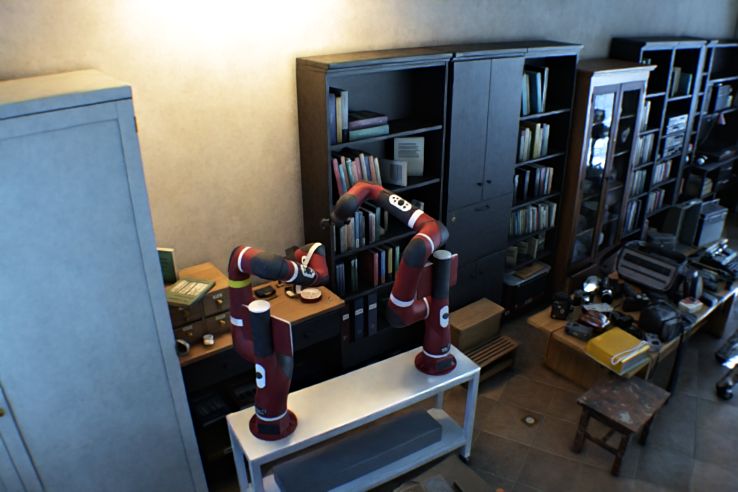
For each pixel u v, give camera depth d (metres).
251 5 2.586
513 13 3.644
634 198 4.978
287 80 2.844
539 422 3.344
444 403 3.525
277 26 2.704
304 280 2.359
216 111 2.675
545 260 4.464
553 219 4.248
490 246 3.822
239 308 2.309
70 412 2.089
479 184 3.502
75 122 1.753
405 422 2.925
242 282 2.277
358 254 3.516
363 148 3.253
